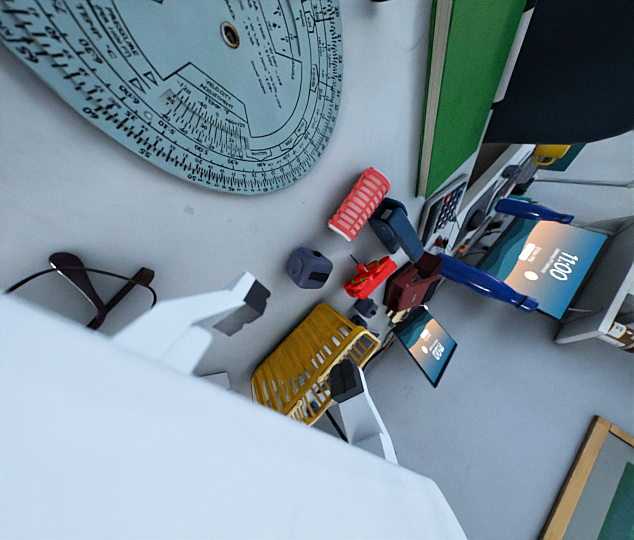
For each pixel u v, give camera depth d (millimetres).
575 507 525
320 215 167
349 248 227
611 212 980
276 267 164
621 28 226
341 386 97
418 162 229
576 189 1126
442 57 149
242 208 119
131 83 66
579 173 1186
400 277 376
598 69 252
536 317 818
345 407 96
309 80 101
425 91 172
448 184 333
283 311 205
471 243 894
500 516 559
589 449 569
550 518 527
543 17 260
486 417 689
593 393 641
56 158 67
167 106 74
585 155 1255
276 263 162
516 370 738
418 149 214
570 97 281
